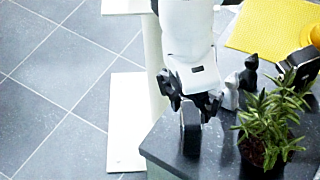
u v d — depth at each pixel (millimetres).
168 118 1043
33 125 2098
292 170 964
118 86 2199
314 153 986
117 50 2345
